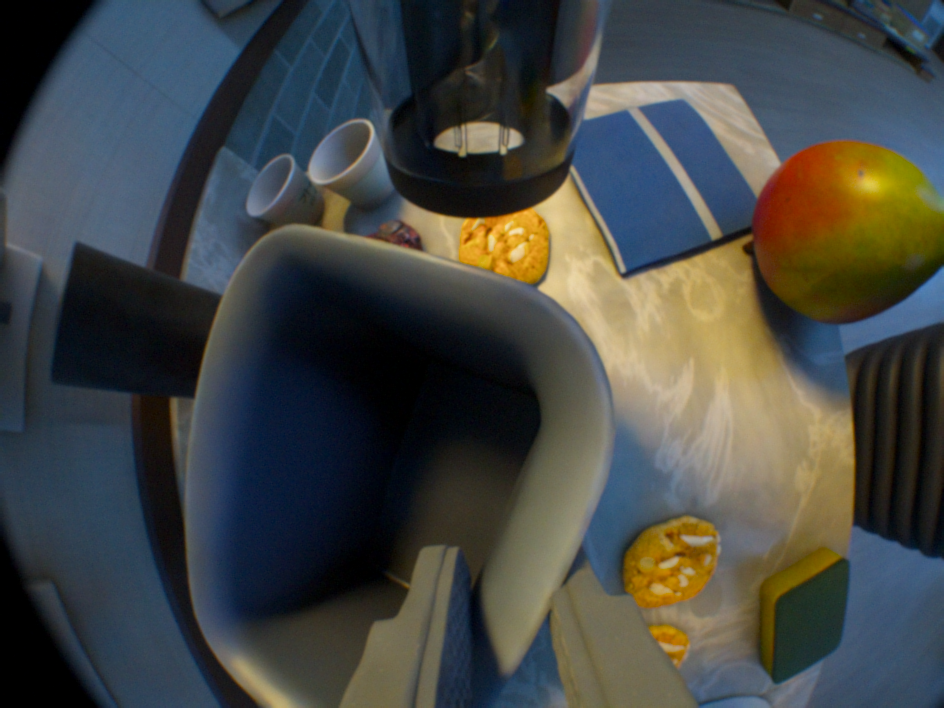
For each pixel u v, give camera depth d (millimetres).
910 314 787
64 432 61
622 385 198
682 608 168
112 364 64
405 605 55
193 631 104
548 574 60
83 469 71
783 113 1004
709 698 145
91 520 65
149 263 142
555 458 70
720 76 1080
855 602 660
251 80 213
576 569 65
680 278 200
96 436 88
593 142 216
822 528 156
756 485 173
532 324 70
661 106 211
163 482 135
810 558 150
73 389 74
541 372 75
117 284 64
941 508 123
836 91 960
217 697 85
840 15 804
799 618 122
